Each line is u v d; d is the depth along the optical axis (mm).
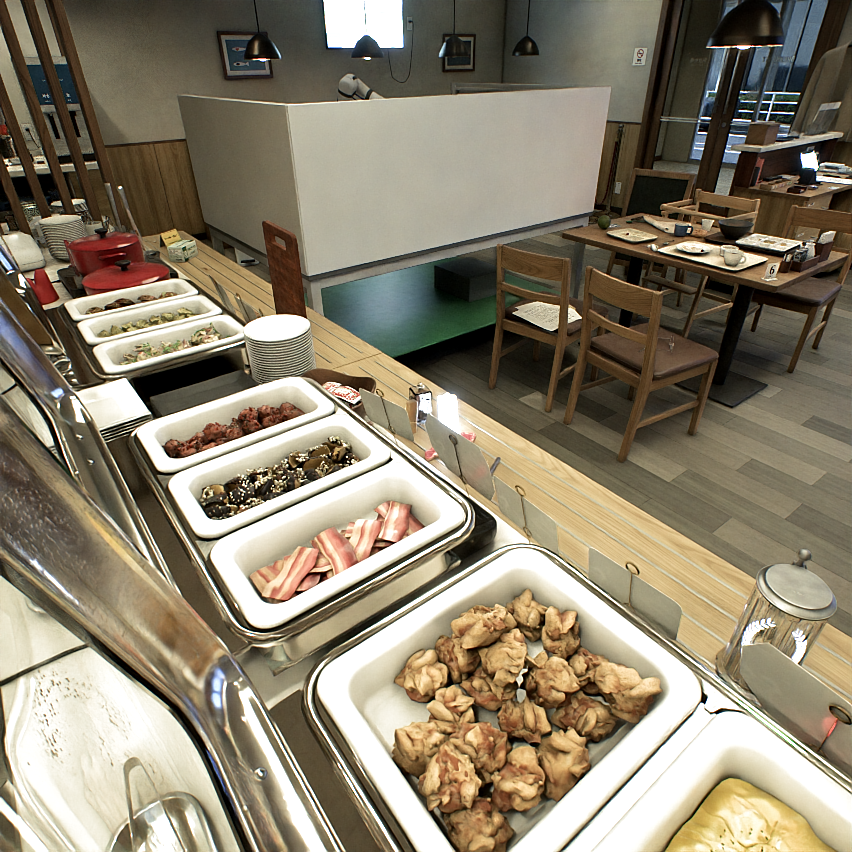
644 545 989
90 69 4811
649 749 520
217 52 5312
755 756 523
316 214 2330
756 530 2190
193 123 2899
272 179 2378
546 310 2931
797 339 3648
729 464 2545
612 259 4400
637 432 2773
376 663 611
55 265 2377
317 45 5812
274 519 789
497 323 2975
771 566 695
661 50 5669
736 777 538
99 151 2497
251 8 5324
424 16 6356
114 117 5053
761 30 2370
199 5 5074
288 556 784
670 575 929
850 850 474
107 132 5069
